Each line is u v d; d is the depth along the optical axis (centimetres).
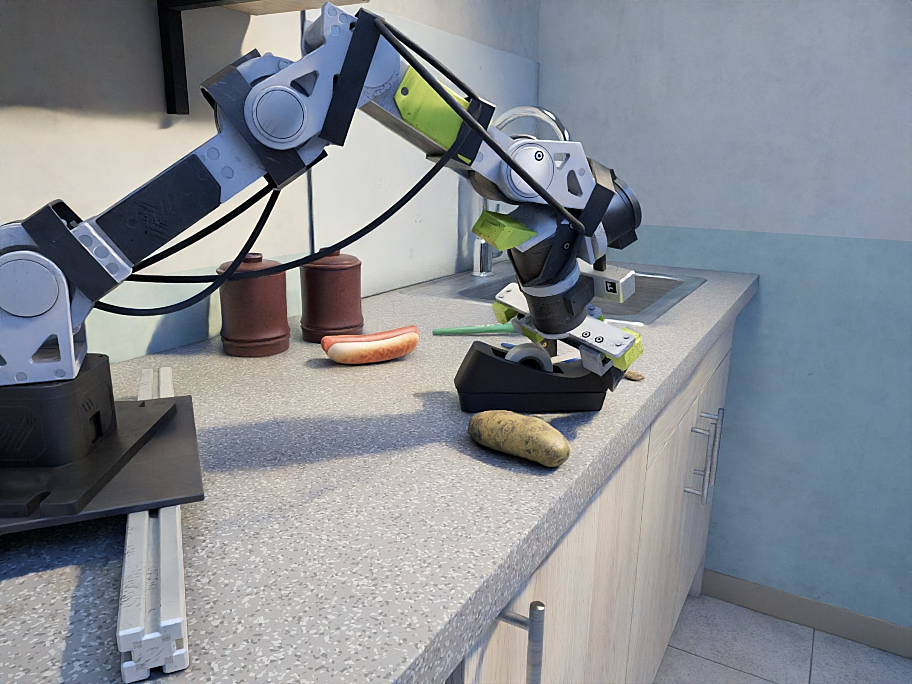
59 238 42.9
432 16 132.8
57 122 73.9
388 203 127.2
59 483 43.1
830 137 148.6
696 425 135.1
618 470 84.0
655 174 168.7
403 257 134.2
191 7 80.1
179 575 36.5
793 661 162.2
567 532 69.0
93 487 43.1
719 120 158.8
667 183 167.8
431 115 50.5
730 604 182.9
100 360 49.7
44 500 41.0
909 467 155.2
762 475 172.0
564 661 75.1
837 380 158.6
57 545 44.5
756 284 158.2
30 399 44.0
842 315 155.1
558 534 53.3
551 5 172.1
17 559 42.8
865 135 145.4
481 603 41.8
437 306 119.2
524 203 56.3
